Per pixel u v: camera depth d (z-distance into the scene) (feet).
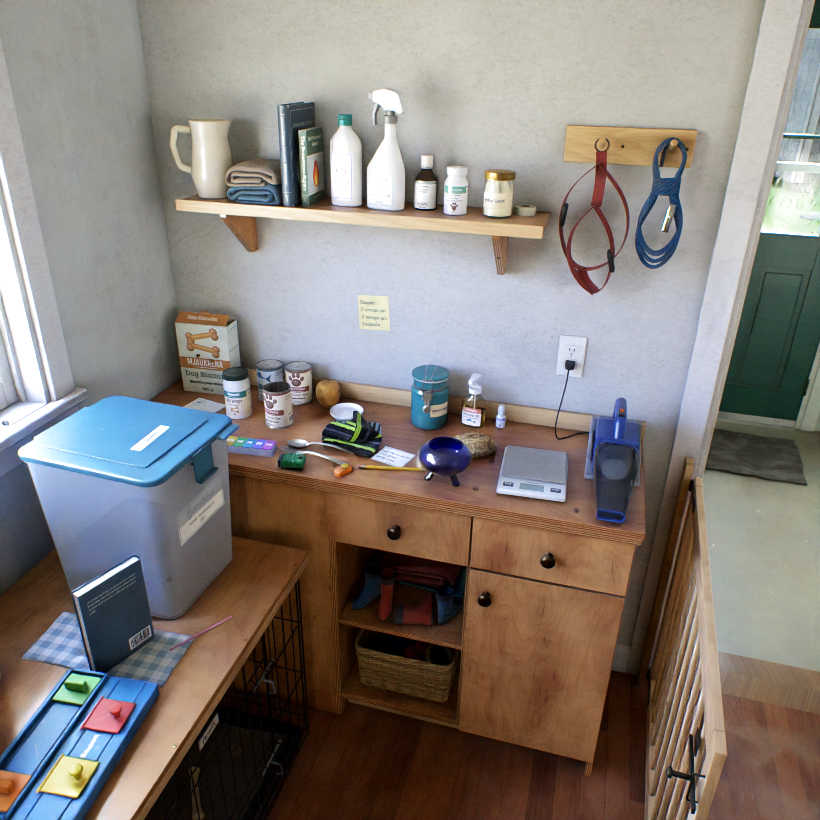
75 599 4.392
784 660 7.706
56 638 4.949
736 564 9.153
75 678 4.414
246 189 5.839
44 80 5.135
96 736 4.143
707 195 5.406
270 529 6.196
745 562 9.192
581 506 5.385
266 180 5.746
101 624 4.540
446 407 6.412
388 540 5.815
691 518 6.184
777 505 10.376
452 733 6.814
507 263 6.044
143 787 3.970
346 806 6.139
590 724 6.071
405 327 6.555
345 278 6.509
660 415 6.249
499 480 5.580
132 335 6.515
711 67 5.050
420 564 6.856
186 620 5.133
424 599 6.530
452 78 5.543
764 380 12.354
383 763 6.515
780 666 7.616
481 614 5.881
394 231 6.194
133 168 6.211
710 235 5.519
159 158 6.504
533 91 5.426
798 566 9.137
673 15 4.980
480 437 6.051
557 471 5.675
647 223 5.606
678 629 5.784
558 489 5.468
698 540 5.405
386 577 6.626
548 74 5.349
